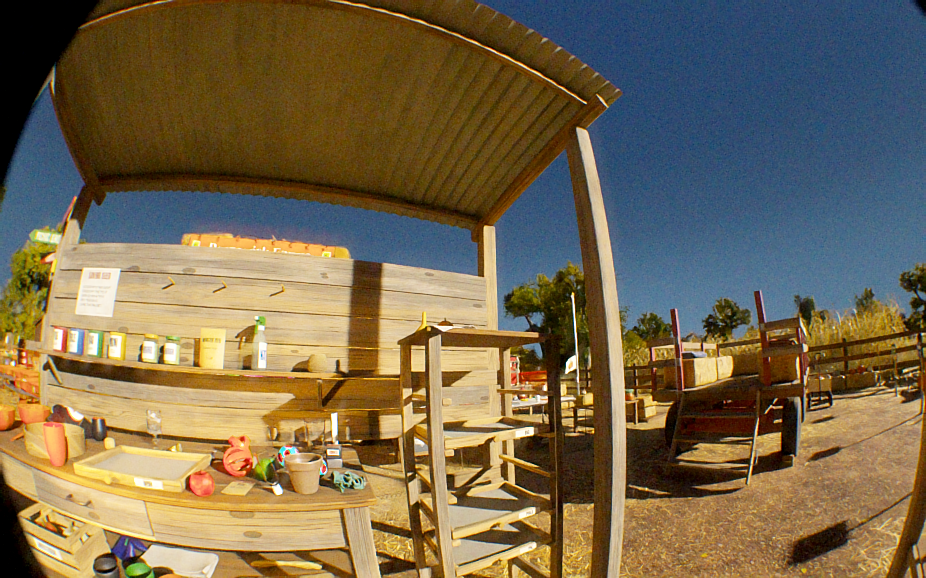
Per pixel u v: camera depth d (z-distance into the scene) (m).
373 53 0.800
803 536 0.932
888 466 0.985
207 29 0.350
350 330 1.313
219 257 0.971
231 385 0.955
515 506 1.055
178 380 0.798
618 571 0.913
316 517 0.588
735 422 2.729
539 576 1.070
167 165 0.794
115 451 0.358
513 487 1.227
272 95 0.804
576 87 1.099
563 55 0.935
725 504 1.687
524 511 0.966
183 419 0.784
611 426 0.976
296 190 1.339
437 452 0.822
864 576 0.366
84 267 0.445
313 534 0.570
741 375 4.008
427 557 1.470
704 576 0.993
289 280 1.171
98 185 0.485
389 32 0.732
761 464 2.206
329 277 1.284
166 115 0.559
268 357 1.076
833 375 4.635
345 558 0.983
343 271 1.327
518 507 1.045
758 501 1.553
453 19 0.737
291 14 0.502
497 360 1.774
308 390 1.160
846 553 0.587
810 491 1.354
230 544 0.428
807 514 1.111
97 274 0.512
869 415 2.209
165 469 0.452
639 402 5.777
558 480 1.053
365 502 0.639
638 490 2.339
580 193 1.154
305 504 0.555
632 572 1.199
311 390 1.168
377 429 1.310
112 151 0.452
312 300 1.226
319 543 0.572
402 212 1.808
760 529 1.207
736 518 1.443
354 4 0.546
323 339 1.234
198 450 0.719
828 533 0.823
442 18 0.721
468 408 1.595
